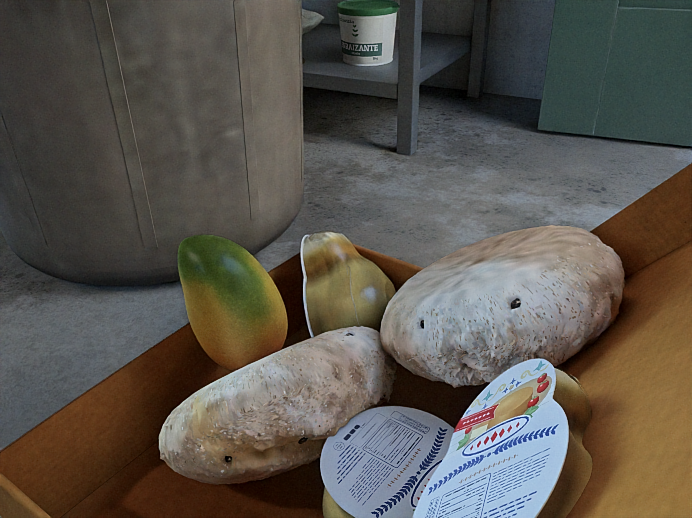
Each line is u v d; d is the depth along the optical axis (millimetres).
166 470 555
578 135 1240
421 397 625
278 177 823
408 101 1120
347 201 1011
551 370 330
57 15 602
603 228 520
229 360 527
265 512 516
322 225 943
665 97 1133
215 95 695
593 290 411
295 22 781
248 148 756
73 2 597
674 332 350
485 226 929
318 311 616
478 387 635
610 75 1151
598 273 419
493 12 1404
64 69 630
